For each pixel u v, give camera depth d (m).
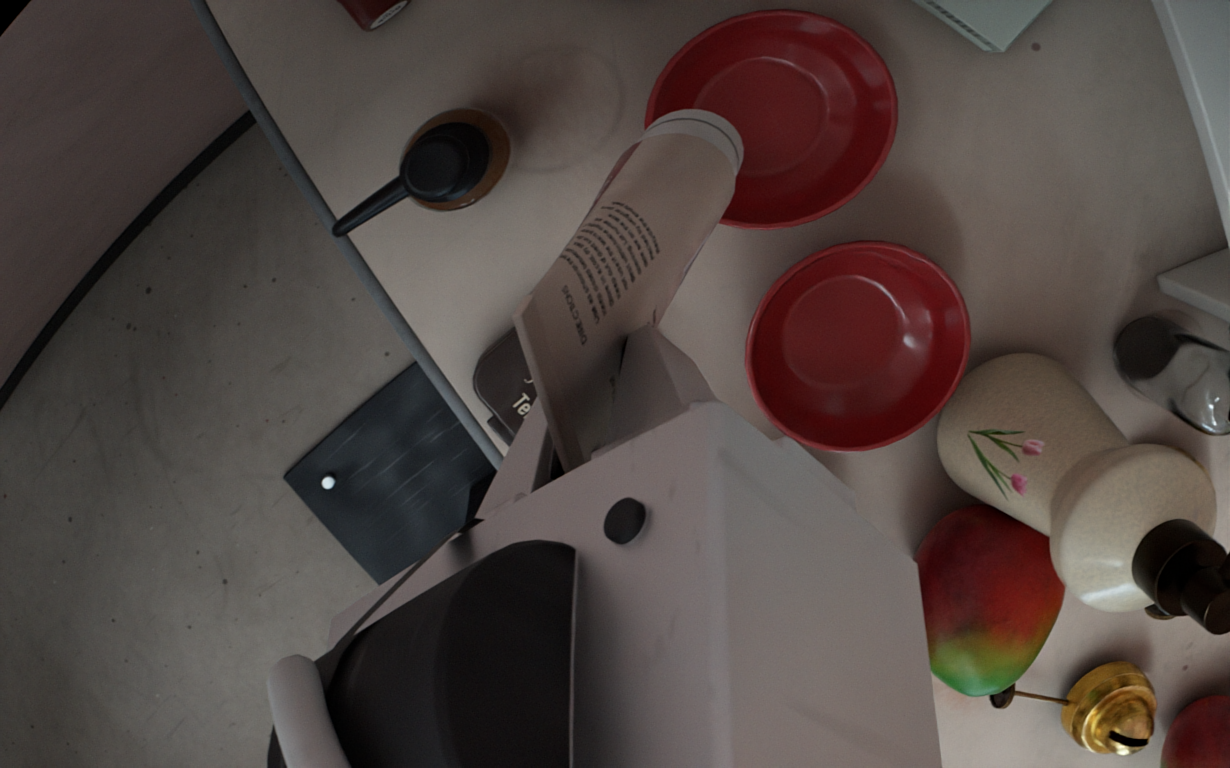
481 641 0.097
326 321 0.855
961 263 0.354
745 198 0.294
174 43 0.257
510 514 0.124
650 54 0.250
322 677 0.103
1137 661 0.551
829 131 0.291
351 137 0.223
